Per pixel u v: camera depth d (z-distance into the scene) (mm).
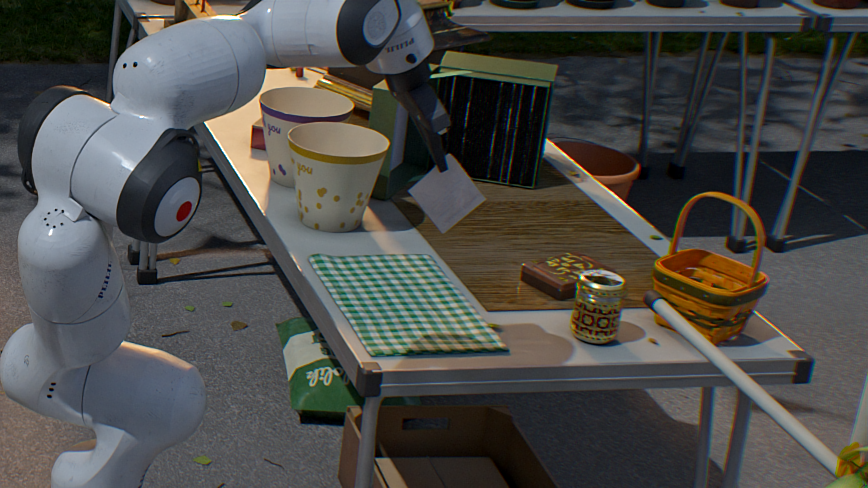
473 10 4088
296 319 3738
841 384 3723
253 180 2886
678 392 3657
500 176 2894
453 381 2230
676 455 3391
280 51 1892
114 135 1609
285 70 3533
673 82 5957
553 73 2872
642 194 4844
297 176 2662
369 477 2343
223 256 4290
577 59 6199
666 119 5538
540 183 2916
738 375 1873
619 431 3478
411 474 3137
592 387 2263
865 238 4577
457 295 2442
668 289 2329
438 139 2003
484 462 3190
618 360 2266
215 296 4051
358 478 2347
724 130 5448
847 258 4434
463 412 3214
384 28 1845
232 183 2948
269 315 3959
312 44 1850
